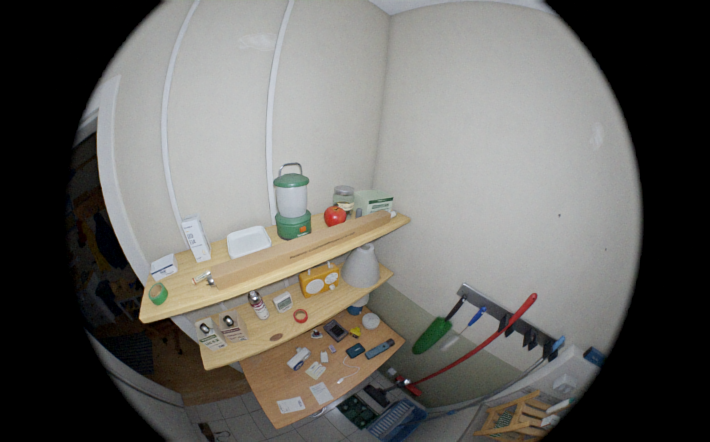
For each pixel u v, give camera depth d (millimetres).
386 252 757
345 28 305
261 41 210
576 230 155
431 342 559
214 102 231
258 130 343
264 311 438
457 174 438
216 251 322
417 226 600
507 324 300
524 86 176
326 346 719
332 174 562
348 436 522
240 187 373
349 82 434
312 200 552
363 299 827
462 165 418
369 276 641
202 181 293
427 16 248
